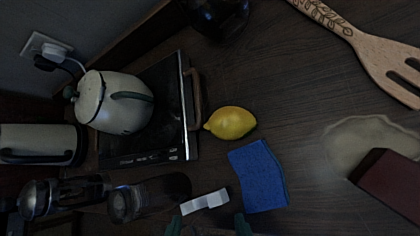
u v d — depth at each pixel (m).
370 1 0.230
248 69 0.315
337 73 0.240
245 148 0.271
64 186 0.422
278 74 0.284
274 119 0.279
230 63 0.338
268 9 0.309
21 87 0.681
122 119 0.317
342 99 0.233
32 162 0.477
